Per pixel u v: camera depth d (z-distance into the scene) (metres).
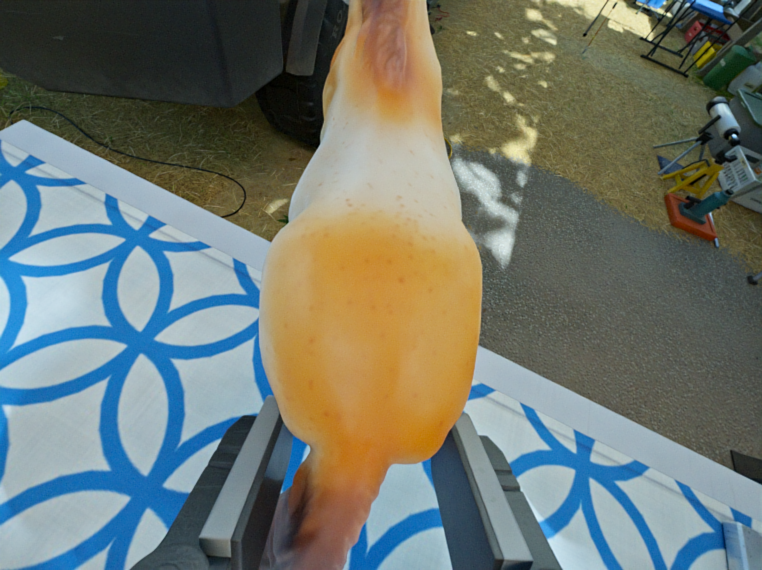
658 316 1.363
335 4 0.919
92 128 1.318
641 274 1.477
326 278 0.054
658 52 3.236
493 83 2.181
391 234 0.057
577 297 1.336
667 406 1.149
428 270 0.056
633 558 0.198
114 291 0.223
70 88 0.616
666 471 0.233
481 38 2.546
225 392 0.204
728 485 0.236
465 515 0.061
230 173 1.328
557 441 0.227
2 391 0.182
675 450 0.243
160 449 0.183
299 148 1.485
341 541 0.056
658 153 2.113
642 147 2.094
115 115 1.379
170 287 0.232
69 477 0.169
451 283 0.058
